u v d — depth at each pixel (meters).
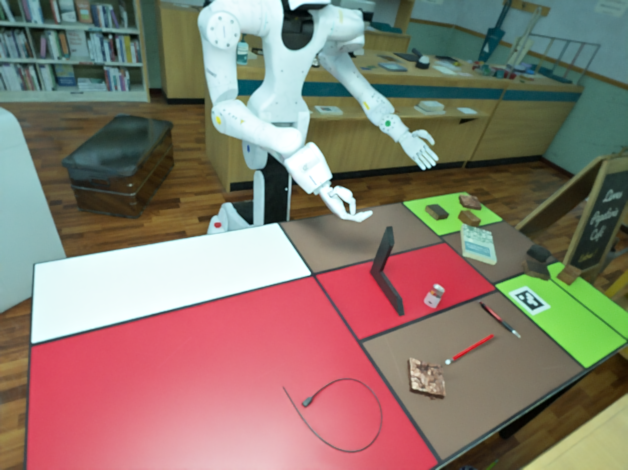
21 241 1.561
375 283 1.058
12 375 1.467
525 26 4.323
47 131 3.008
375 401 0.775
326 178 0.985
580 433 0.812
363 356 0.857
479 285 1.131
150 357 0.765
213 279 0.964
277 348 0.835
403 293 1.046
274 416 0.714
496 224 1.439
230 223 1.790
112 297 0.866
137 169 2.199
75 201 2.376
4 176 1.390
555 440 1.648
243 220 1.692
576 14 3.838
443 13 4.982
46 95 3.403
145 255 0.990
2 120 1.318
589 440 0.803
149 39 3.687
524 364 0.919
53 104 3.411
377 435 0.715
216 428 0.679
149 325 0.824
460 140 3.533
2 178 1.387
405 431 0.735
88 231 2.182
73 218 2.248
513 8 4.409
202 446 0.651
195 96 3.864
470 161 3.811
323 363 0.825
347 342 0.881
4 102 3.281
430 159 1.506
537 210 2.165
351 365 0.833
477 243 1.278
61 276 0.887
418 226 1.332
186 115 3.715
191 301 0.897
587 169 1.895
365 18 2.709
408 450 0.707
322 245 1.152
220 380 0.753
